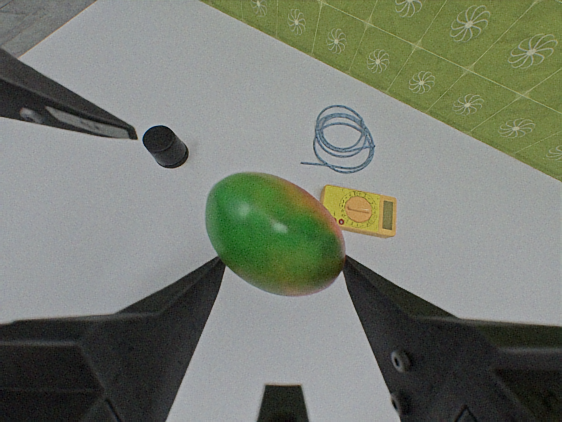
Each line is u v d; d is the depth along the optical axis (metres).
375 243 0.337
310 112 0.402
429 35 0.315
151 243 0.321
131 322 0.057
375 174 0.372
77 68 0.405
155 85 0.403
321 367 0.286
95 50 0.420
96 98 0.388
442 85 0.360
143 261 0.313
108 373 0.051
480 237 0.348
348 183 0.364
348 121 0.401
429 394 0.061
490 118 0.362
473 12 0.273
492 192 0.373
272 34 0.448
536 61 0.279
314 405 0.274
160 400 0.071
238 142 0.377
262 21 0.436
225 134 0.380
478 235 0.349
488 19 0.271
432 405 0.060
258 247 0.078
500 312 0.317
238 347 0.288
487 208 0.364
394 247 0.337
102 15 0.447
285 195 0.084
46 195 0.334
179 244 0.322
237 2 0.431
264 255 0.080
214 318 0.296
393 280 0.322
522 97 0.317
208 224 0.089
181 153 0.343
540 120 0.329
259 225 0.075
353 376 0.285
